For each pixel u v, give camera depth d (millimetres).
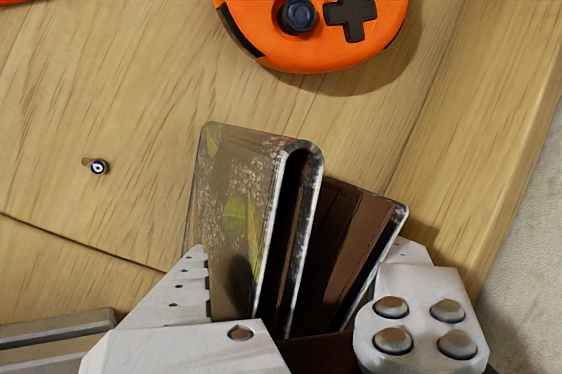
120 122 180
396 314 66
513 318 155
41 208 173
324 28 176
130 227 190
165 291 95
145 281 197
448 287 76
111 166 182
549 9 174
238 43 173
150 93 182
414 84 233
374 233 116
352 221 128
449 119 212
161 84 184
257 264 99
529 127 165
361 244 119
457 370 53
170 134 189
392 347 57
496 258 171
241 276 110
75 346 157
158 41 179
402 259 115
